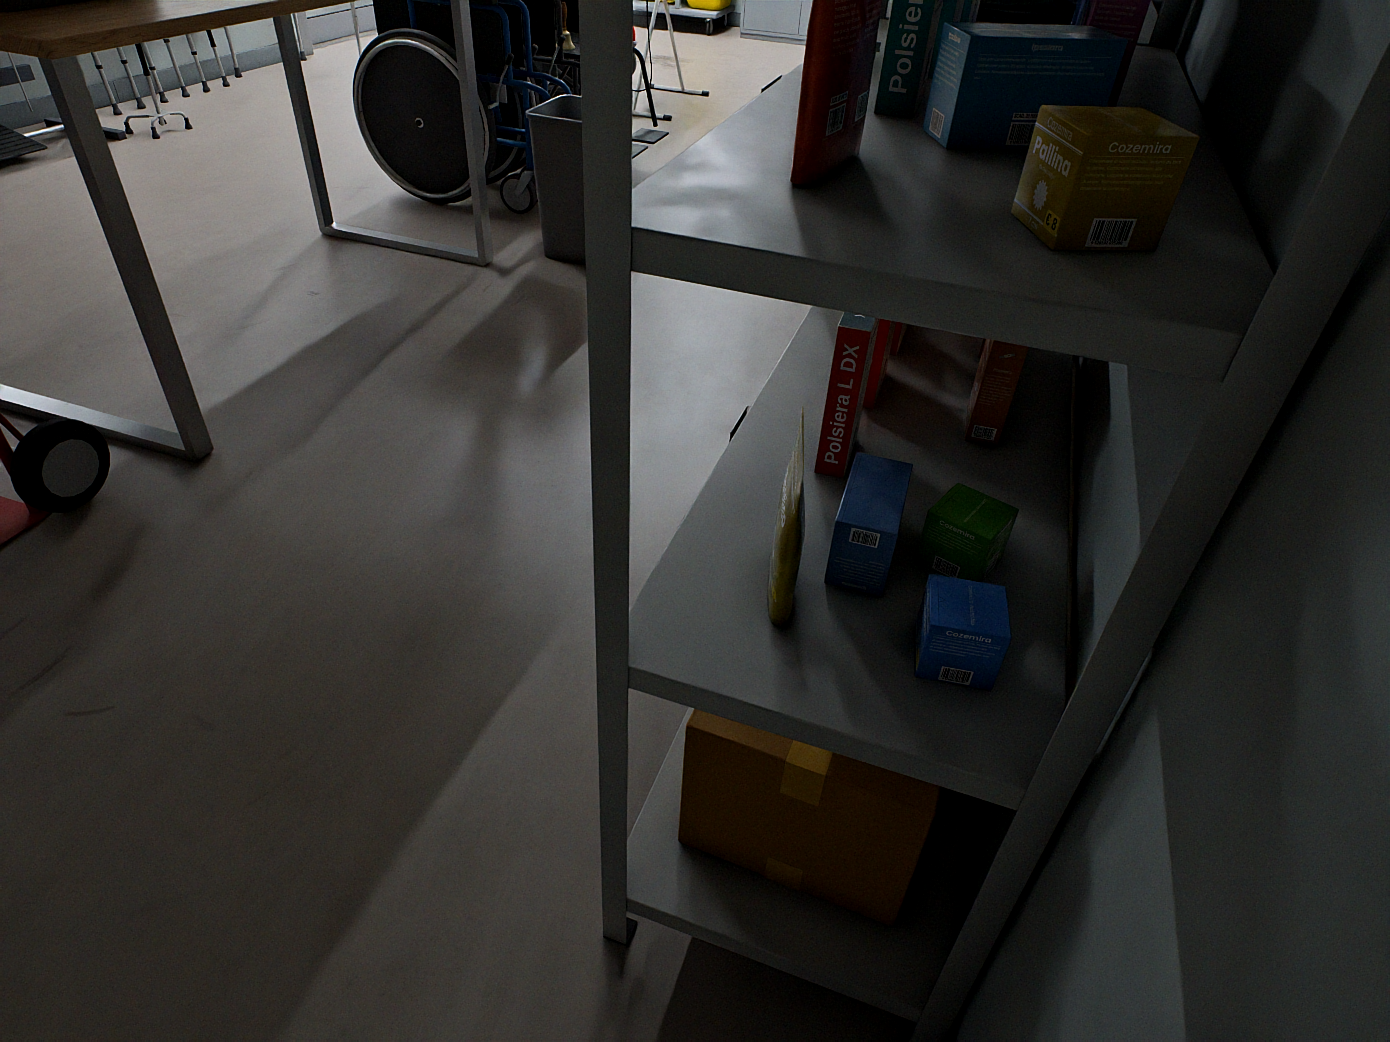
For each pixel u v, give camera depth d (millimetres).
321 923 1213
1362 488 421
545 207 2986
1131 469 892
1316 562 448
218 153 3842
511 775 1413
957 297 548
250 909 1224
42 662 1554
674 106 4903
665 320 2758
